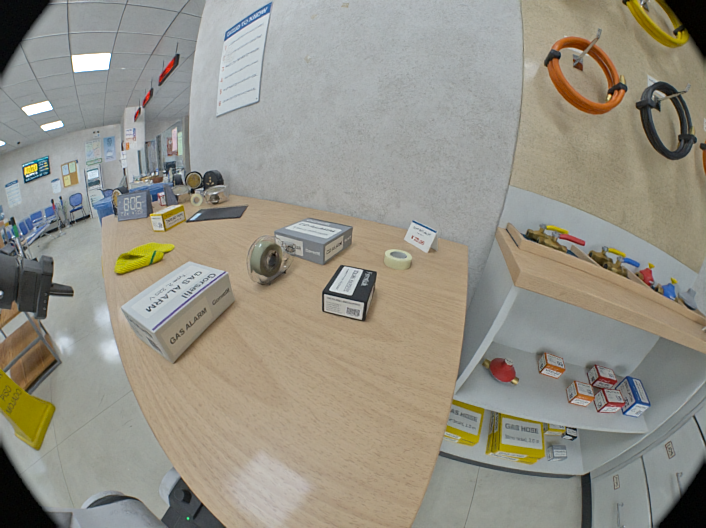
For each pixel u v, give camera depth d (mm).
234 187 1022
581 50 175
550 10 168
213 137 978
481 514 357
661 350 222
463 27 334
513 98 374
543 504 295
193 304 196
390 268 410
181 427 110
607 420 255
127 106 2419
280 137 765
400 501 90
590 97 241
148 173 3064
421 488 98
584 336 449
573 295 232
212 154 1033
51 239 1771
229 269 351
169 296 190
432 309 304
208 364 178
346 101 592
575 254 383
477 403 434
